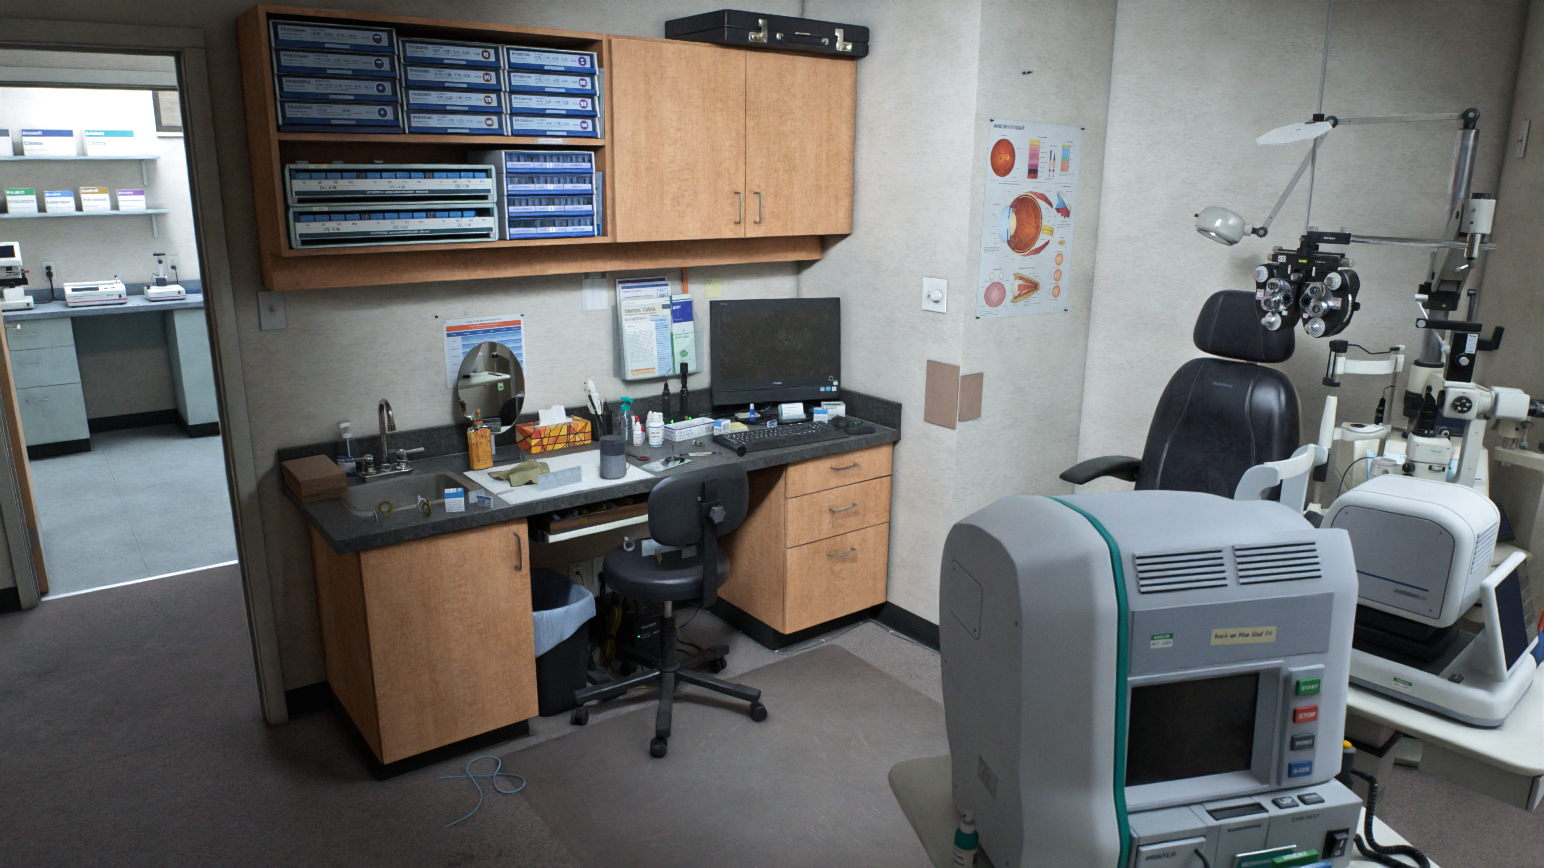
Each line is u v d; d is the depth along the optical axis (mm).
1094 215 3747
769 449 3477
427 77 2779
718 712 3323
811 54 3537
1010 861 1469
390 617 2740
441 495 3164
